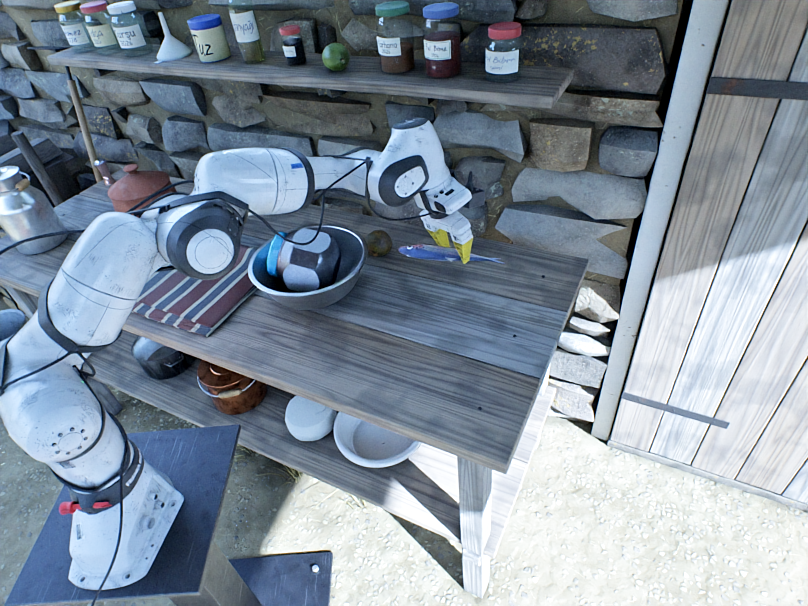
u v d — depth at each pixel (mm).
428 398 1088
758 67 989
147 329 1339
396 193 998
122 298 773
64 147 2349
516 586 1561
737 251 1224
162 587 891
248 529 1775
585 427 1944
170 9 1630
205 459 1075
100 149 2207
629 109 1167
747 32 964
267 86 1634
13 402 722
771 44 959
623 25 1107
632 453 1840
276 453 1619
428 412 1061
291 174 858
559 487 1779
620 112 1191
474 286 1343
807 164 1051
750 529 1617
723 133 1085
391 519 1752
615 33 1100
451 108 1359
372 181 1003
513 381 1099
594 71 1142
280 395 1791
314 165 998
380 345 1216
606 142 1242
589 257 1498
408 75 1202
